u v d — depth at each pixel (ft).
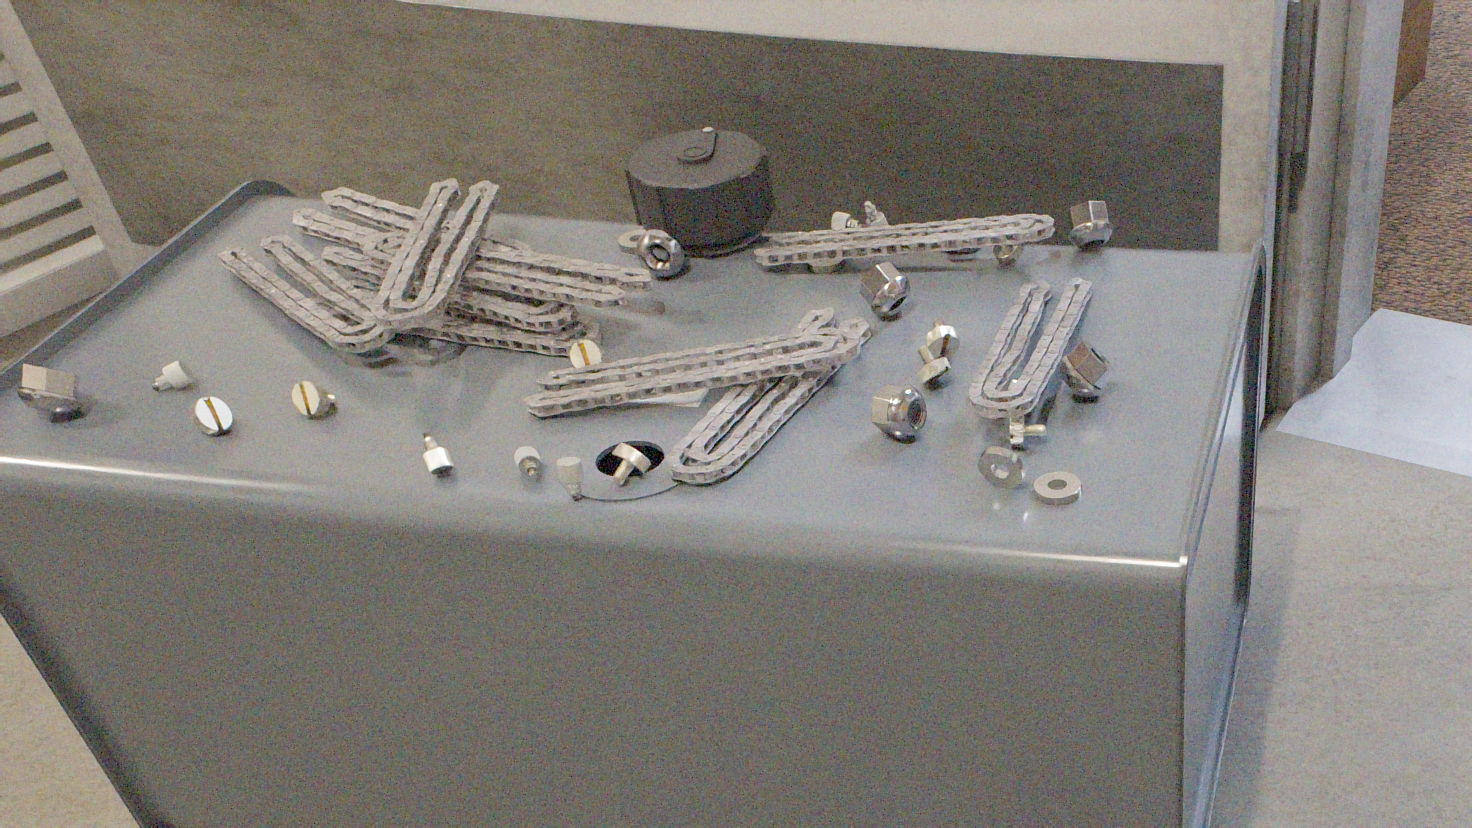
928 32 3.514
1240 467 3.235
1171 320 2.762
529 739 2.760
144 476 2.546
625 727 2.696
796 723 2.616
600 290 2.760
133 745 2.960
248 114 4.121
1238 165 3.521
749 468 2.494
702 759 2.715
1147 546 2.307
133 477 2.548
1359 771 3.205
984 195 3.716
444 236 2.853
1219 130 3.479
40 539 2.650
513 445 2.564
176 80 4.116
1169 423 2.534
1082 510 2.377
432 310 2.674
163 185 4.337
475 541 2.479
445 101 3.941
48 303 4.721
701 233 2.940
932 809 2.695
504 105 3.903
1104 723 2.493
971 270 2.921
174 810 3.069
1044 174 3.645
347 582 2.588
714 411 2.563
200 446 2.587
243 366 2.760
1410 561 3.686
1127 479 2.429
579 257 3.011
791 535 2.381
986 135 3.622
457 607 2.580
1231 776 3.211
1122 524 2.347
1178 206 3.611
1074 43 3.446
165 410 2.666
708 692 2.605
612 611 2.524
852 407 2.609
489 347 2.786
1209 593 2.823
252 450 2.575
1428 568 3.664
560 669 2.632
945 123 3.630
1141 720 2.475
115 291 2.912
